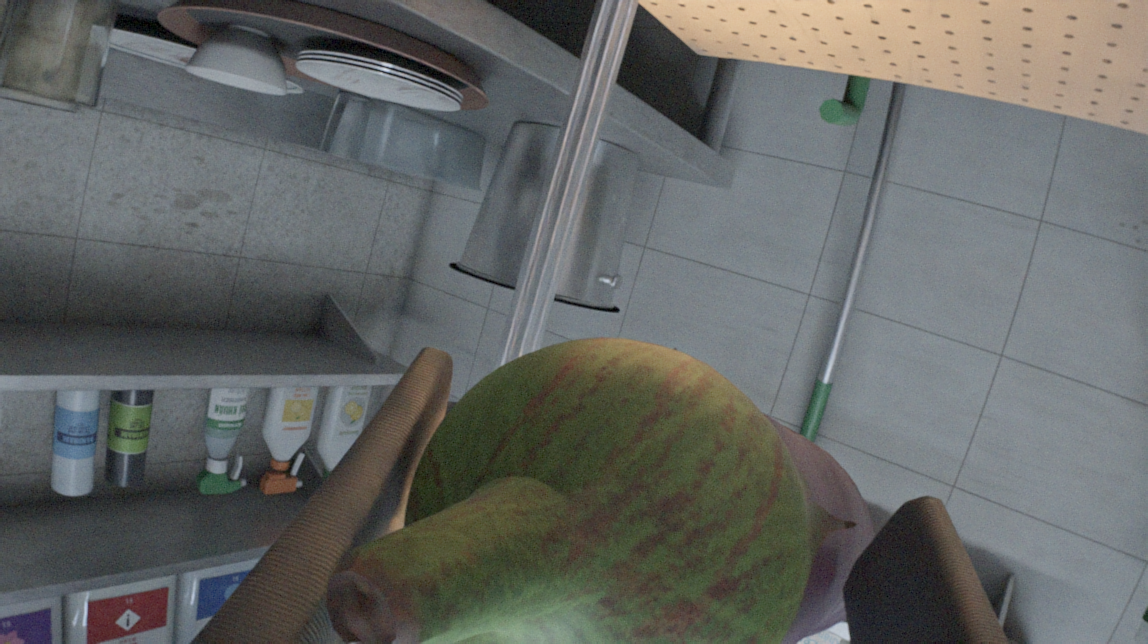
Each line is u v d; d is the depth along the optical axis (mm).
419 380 60
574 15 1280
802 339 1024
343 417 1279
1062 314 804
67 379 763
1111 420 761
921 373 918
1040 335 822
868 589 68
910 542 63
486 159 1396
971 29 363
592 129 446
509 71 621
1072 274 796
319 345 1279
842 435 983
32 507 958
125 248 992
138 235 1003
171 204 1032
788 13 446
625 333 1203
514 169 908
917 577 60
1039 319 823
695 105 1132
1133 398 744
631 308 1197
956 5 342
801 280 1026
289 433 1184
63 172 874
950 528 61
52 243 894
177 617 1047
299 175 1210
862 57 479
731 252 1094
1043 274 820
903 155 935
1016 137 838
